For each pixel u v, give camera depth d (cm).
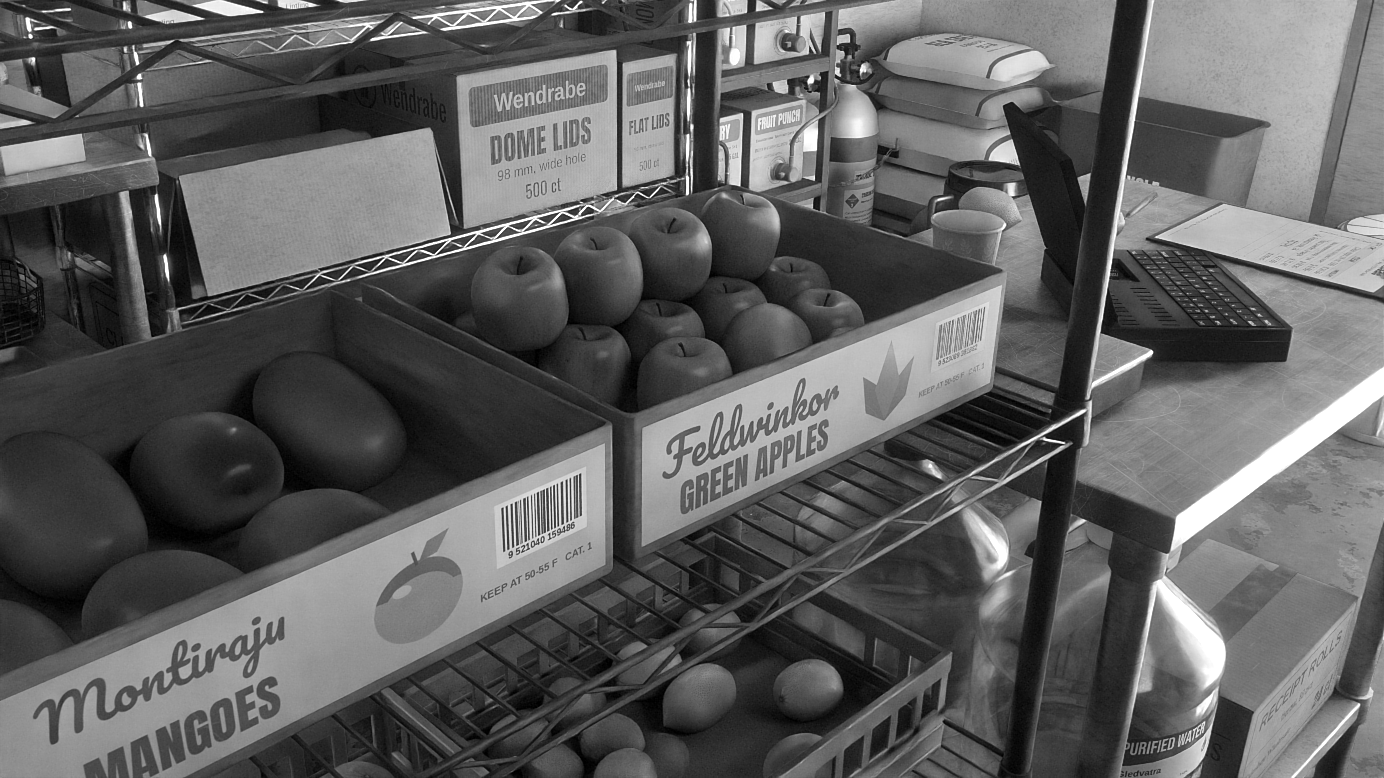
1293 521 284.8
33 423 87.5
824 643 135.9
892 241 115.0
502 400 88.8
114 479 82.3
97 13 218.1
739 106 332.4
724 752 127.0
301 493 79.5
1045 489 113.8
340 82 53.2
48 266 255.3
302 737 110.4
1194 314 145.2
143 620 62.4
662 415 84.3
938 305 102.0
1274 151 354.6
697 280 110.4
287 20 50.5
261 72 50.9
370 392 93.2
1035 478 122.8
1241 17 350.8
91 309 263.8
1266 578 194.3
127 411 91.9
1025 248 175.5
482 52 57.7
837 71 400.6
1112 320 141.3
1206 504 117.8
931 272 112.9
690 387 99.4
